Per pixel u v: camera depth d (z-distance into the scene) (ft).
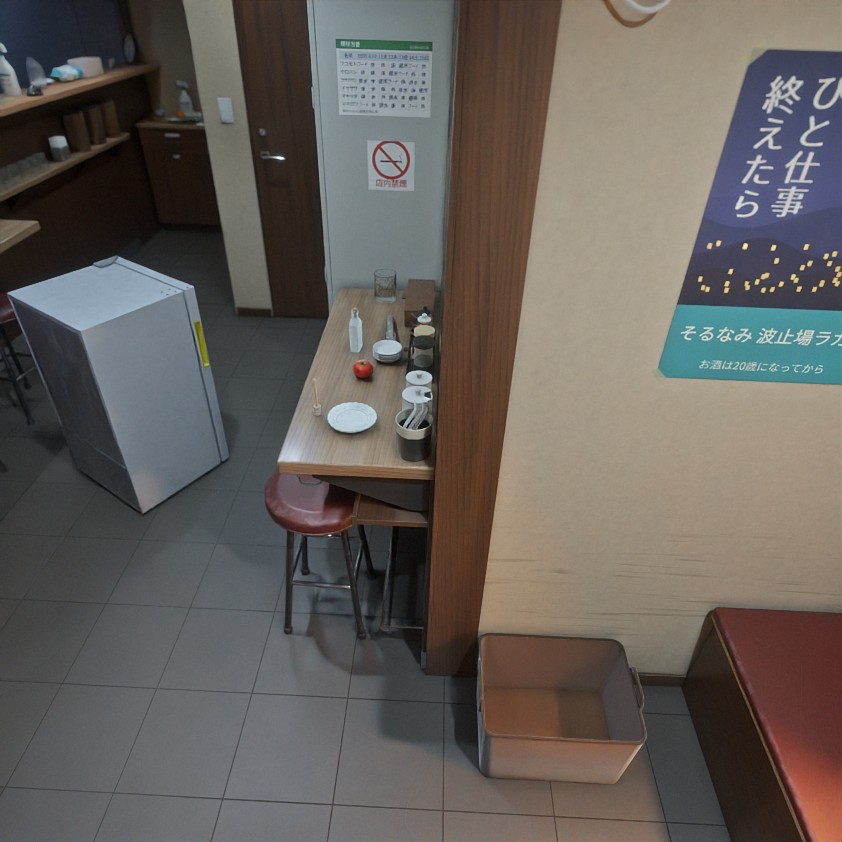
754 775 4.903
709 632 5.834
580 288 3.820
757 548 5.131
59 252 12.550
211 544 7.779
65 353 7.043
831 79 3.096
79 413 7.715
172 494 8.504
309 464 4.826
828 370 4.090
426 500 5.122
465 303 3.867
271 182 11.327
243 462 9.098
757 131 3.250
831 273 3.694
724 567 5.286
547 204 3.523
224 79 10.361
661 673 6.265
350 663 6.481
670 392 4.248
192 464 8.537
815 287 3.750
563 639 5.831
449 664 6.252
